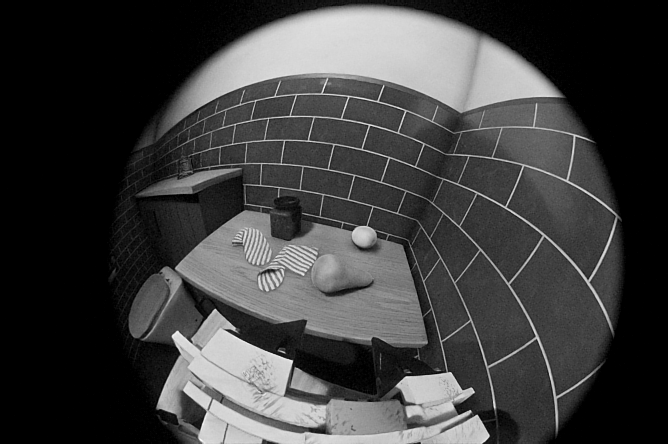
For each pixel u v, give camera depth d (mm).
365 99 221
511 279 120
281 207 288
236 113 179
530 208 95
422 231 391
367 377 496
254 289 217
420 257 374
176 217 205
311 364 477
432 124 252
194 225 236
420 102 213
